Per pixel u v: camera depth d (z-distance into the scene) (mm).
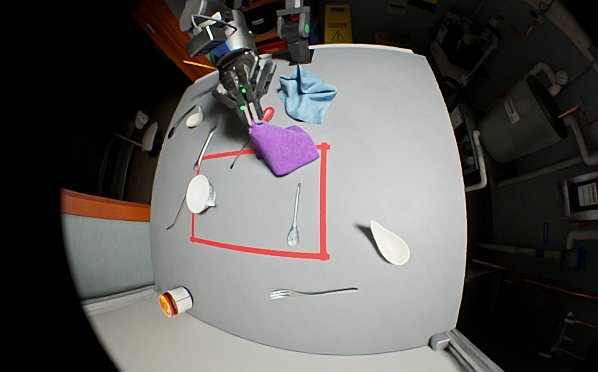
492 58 647
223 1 65
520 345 343
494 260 867
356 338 290
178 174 345
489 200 995
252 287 306
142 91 1156
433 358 228
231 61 151
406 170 352
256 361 209
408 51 430
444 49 764
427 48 1188
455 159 359
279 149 276
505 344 458
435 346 256
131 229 273
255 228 328
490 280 820
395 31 1051
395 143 361
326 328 294
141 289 196
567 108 229
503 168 683
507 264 729
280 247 323
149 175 1077
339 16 800
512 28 311
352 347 286
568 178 316
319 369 225
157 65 1160
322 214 334
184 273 299
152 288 245
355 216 335
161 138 1157
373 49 422
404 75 401
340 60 408
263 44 952
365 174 349
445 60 870
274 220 331
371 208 338
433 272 317
